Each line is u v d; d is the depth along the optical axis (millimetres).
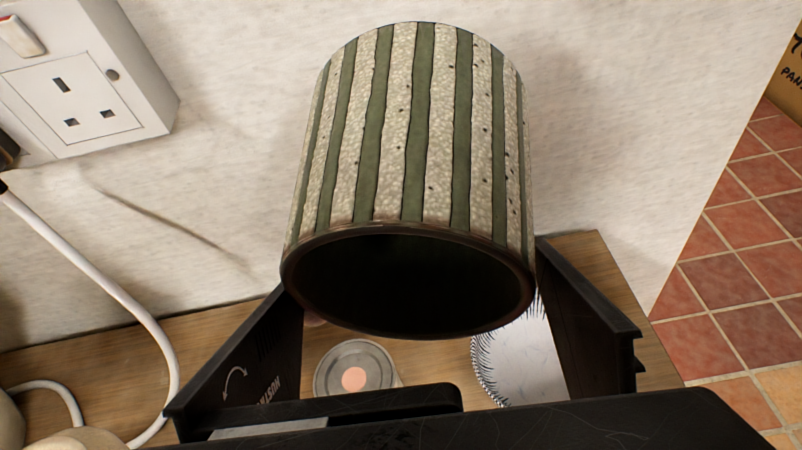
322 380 331
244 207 380
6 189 276
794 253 1181
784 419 954
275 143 335
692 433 59
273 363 129
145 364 436
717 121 372
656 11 294
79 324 479
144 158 331
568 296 114
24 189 339
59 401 427
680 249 511
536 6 282
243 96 303
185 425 86
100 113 260
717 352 1060
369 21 276
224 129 321
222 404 99
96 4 230
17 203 289
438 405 81
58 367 452
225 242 410
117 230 382
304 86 303
